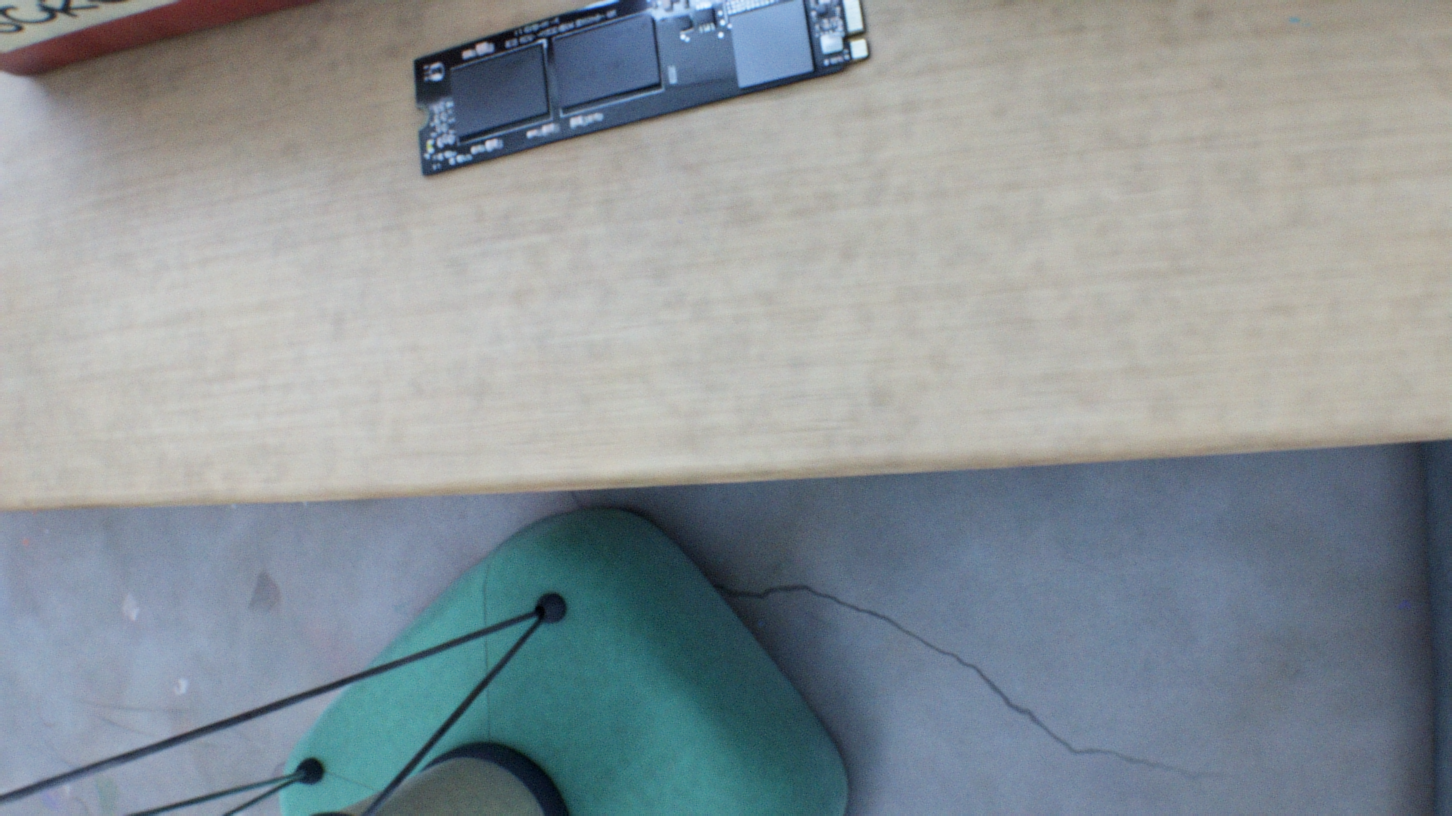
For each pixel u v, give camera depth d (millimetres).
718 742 926
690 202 168
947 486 1044
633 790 937
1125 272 147
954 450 154
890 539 1059
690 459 166
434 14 184
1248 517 957
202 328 198
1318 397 139
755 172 165
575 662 958
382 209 186
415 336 182
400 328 183
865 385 158
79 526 1403
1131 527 990
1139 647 982
